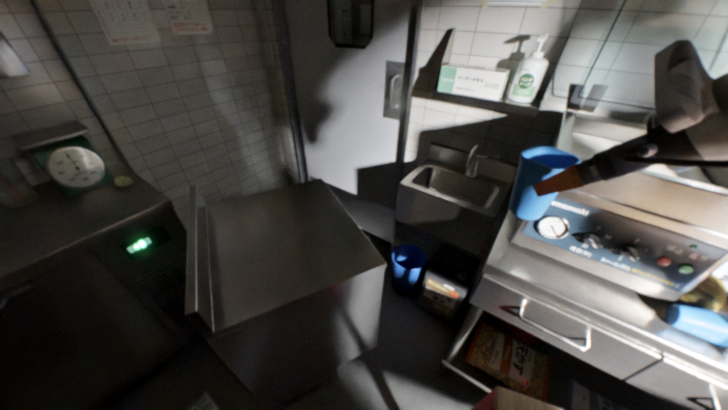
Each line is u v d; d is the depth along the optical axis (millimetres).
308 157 1931
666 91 186
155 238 932
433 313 1495
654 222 512
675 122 180
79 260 765
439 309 1448
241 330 663
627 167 229
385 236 1876
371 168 1615
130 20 1040
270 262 801
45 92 922
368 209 1832
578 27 750
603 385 1029
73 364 847
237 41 1428
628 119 788
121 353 977
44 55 885
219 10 1296
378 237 2009
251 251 837
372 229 1923
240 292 711
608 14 700
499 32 870
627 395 996
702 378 498
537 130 954
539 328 637
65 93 967
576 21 746
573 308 605
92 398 940
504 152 1064
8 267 650
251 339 705
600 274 629
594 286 631
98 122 1082
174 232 986
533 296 658
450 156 1190
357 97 1405
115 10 991
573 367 1089
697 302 541
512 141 1024
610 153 233
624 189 516
